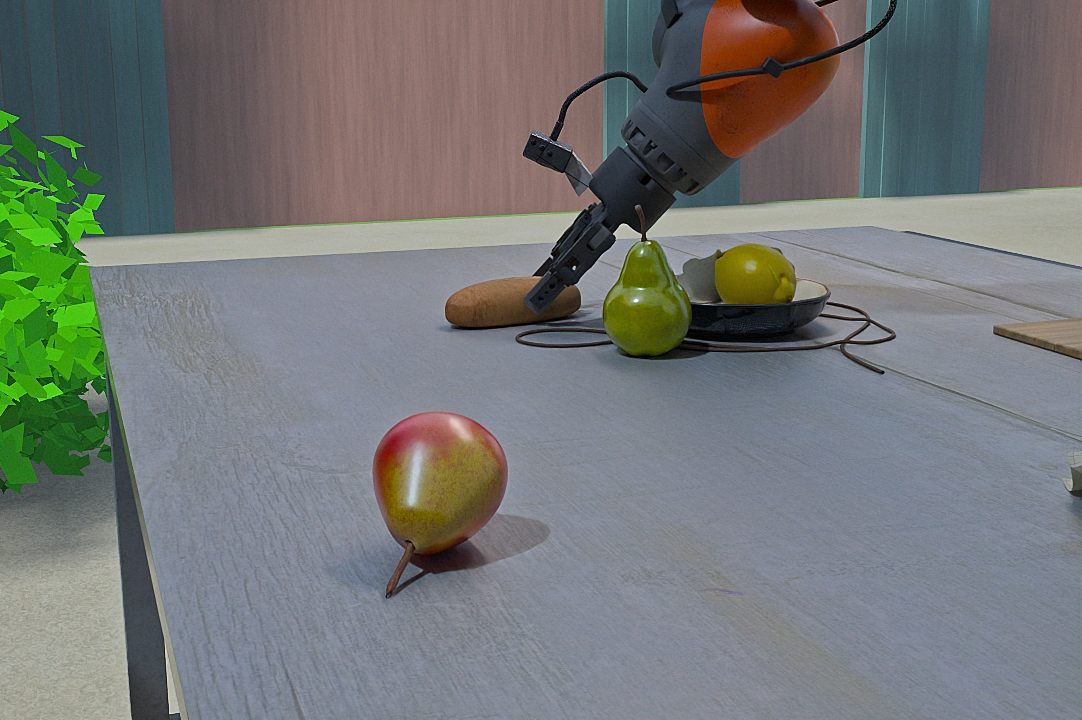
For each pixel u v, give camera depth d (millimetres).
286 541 752
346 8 8627
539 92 9173
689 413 1009
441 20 8850
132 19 8147
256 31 8465
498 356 1199
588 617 649
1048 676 586
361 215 8915
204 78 8412
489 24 8965
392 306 1435
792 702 564
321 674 592
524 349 1226
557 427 974
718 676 588
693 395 1061
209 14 8350
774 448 920
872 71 9953
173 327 1334
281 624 644
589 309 1411
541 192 9314
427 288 1541
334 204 8840
